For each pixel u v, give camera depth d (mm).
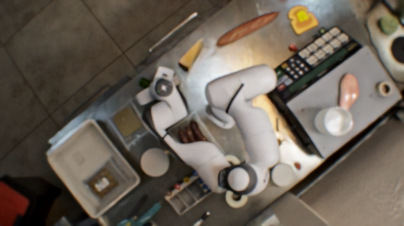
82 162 1613
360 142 1695
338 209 1262
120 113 1588
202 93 1608
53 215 2314
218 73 1609
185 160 1258
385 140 1504
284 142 1582
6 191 1828
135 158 1606
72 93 2347
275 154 1148
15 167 2341
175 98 1308
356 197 1235
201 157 1227
